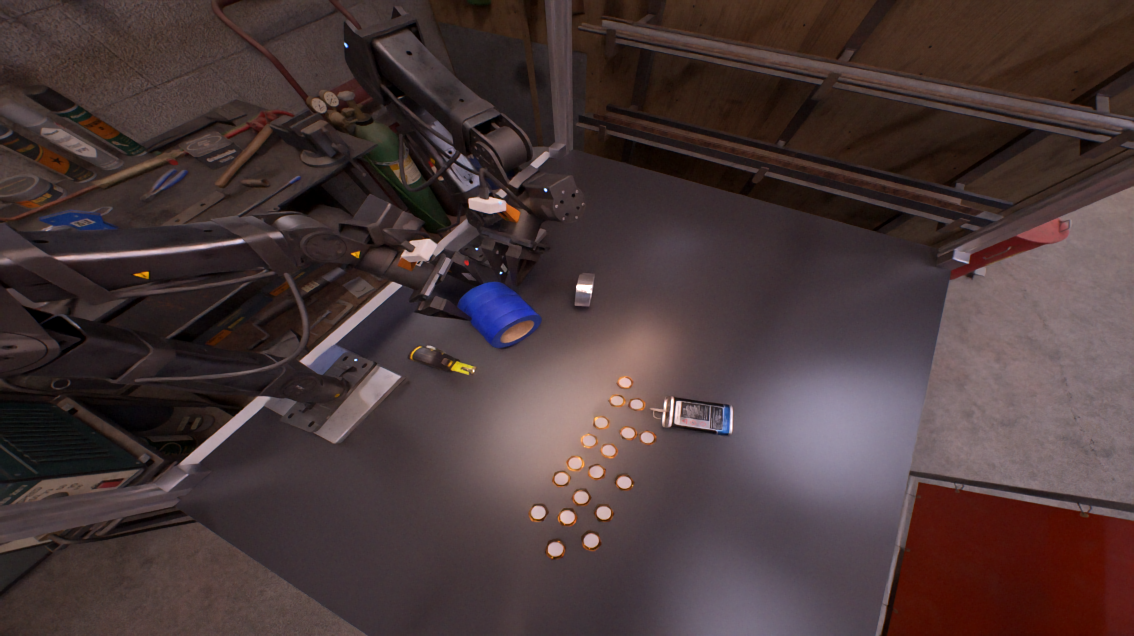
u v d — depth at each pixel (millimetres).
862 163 1322
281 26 1125
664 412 570
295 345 1323
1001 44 899
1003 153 1064
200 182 922
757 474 525
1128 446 1361
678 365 613
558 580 462
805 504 505
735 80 1241
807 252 739
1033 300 1697
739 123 1379
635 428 560
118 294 249
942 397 1461
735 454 540
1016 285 1741
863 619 441
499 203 399
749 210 801
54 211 871
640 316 663
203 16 979
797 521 495
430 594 456
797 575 464
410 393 590
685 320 658
